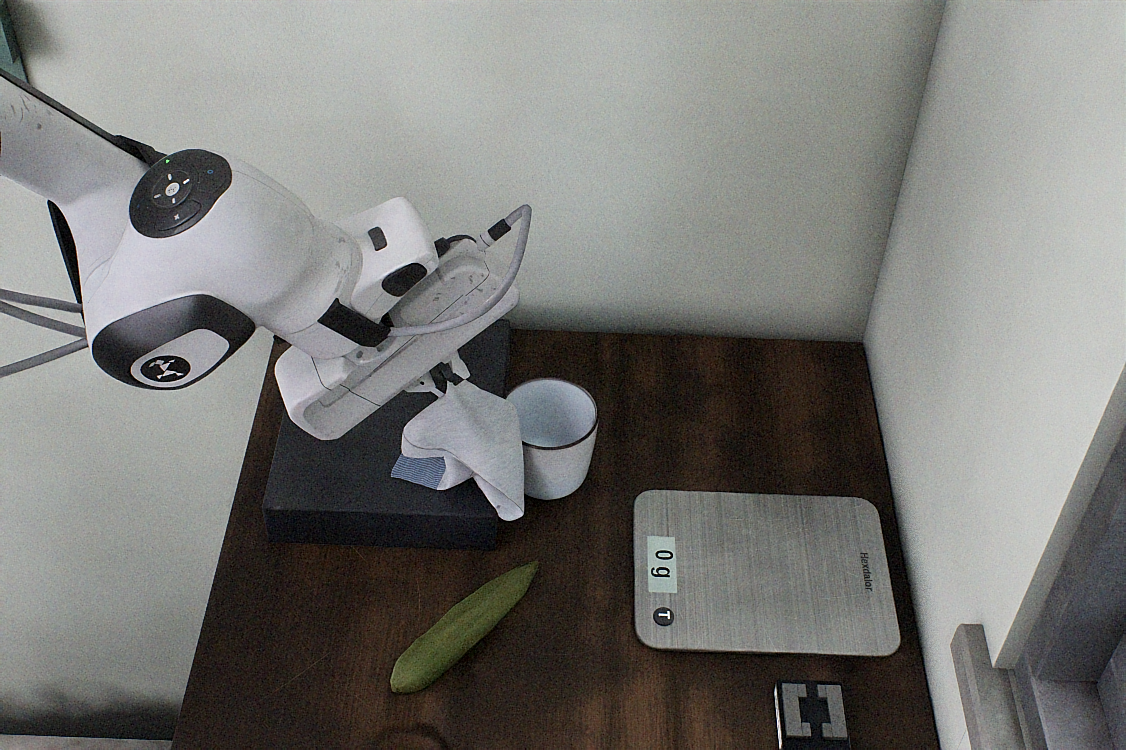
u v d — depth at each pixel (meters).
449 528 1.204
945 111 1.160
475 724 1.104
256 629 1.161
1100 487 0.836
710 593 1.179
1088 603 0.878
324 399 1.072
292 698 1.115
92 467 1.614
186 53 1.224
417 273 0.981
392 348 1.034
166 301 0.912
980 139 1.059
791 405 1.365
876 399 1.373
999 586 0.974
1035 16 0.943
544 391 1.267
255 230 0.893
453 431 1.136
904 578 1.219
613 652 1.155
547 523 1.251
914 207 1.251
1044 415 0.897
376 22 1.198
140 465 1.609
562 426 1.291
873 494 1.287
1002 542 0.971
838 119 1.256
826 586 1.188
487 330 1.356
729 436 1.333
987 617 0.998
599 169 1.301
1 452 1.599
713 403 1.364
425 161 1.299
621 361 1.402
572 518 1.256
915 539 1.205
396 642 1.156
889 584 1.191
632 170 1.301
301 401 1.047
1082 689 0.937
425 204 1.334
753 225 1.343
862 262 1.372
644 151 1.285
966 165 1.093
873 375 1.390
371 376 1.069
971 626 1.007
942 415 1.135
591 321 1.435
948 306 1.129
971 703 0.968
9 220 1.360
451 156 1.294
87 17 1.201
